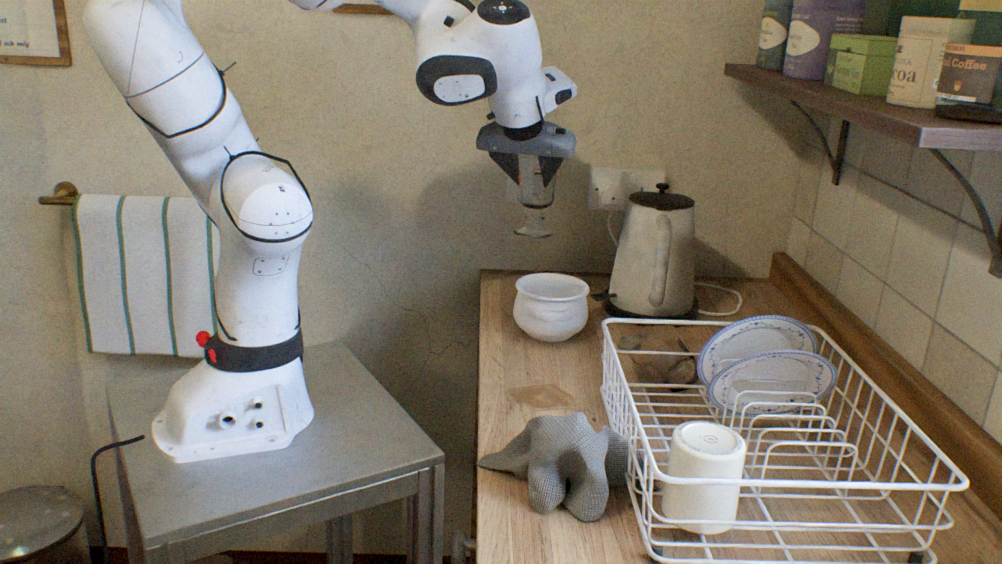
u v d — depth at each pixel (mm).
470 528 1917
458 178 1633
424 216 1658
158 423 1130
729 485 774
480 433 1071
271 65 1553
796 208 1647
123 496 1277
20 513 1671
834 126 1483
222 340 1094
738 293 1599
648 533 830
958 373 1078
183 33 929
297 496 1003
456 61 1069
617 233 1676
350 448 1107
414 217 1659
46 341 1740
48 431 1814
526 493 948
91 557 1931
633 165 1629
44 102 1570
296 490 1011
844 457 1051
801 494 968
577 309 1331
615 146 1615
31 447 1827
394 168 1624
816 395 1051
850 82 1114
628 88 1577
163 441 1087
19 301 1709
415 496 1115
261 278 1037
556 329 1322
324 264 1690
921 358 1169
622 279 1453
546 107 1163
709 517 844
